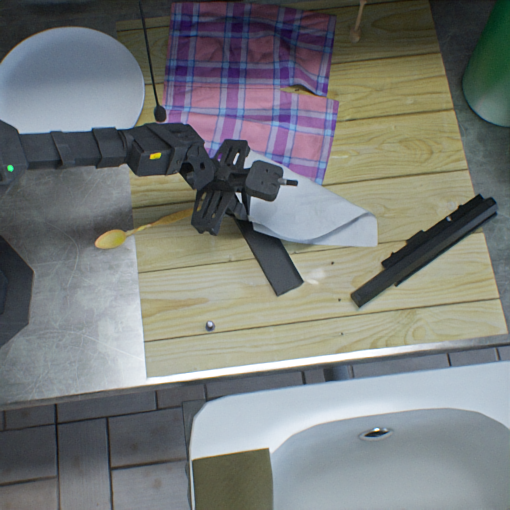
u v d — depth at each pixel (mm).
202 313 1340
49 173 1426
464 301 1351
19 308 1333
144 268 1366
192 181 1159
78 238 1385
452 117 1467
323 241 1383
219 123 1433
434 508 1498
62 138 1046
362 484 1506
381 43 1519
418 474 1511
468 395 1329
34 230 1389
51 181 1421
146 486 2023
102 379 1304
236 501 1267
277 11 1539
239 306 1345
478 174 1431
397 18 1538
